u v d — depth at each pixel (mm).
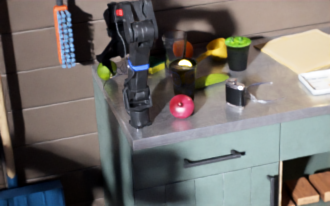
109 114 2726
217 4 2967
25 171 3037
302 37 3056
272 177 2606
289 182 2992
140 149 2427
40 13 2781
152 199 2549
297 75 2763
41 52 2845
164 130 2453
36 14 2778
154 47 2968
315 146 2649
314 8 3098
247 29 3051
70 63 2900
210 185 2592
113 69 2759
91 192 3167
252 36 3071
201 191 2592
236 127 2495
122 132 2547
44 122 2970
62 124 2996
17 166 3018
